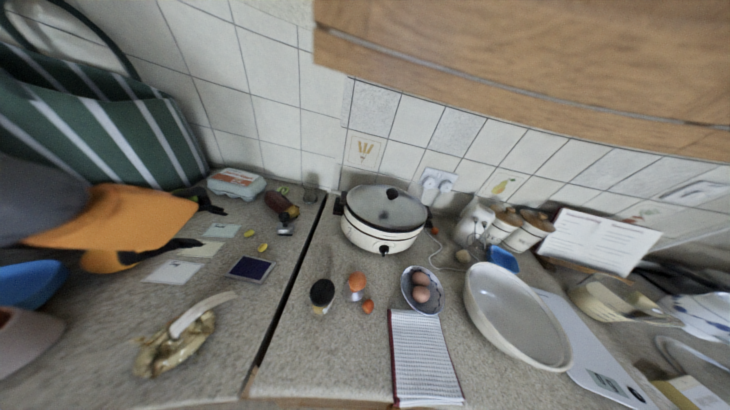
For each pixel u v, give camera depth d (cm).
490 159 67.2
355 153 67.4
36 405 30.5
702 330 66.9
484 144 63.7
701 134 30.8
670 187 73.3
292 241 55.6
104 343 34.4
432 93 27.1
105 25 49.9
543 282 68.7
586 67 25.2
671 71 25.9
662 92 27.2
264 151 68.1
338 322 42.3
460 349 44.6
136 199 29.5
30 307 35.3
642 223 84.5
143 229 31.3
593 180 71.8
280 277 46.8
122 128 44.9
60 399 30.8
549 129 30.1
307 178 75.3
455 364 42.2
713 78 26.6
